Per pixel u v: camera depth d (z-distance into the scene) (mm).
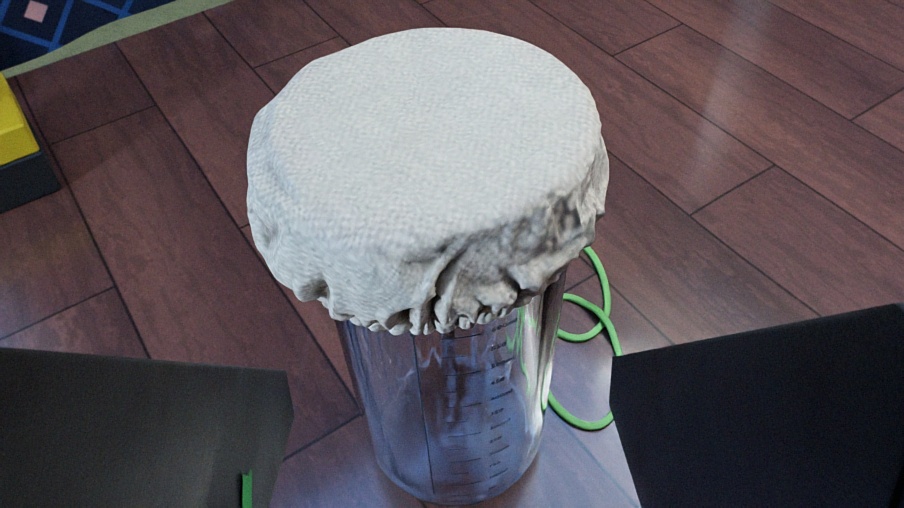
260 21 600
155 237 442
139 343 391
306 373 375
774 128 490
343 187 186
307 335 391
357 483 335
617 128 495
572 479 333
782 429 62
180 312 404
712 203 446
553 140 196
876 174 458
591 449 342
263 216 196
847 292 398
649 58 548
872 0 590
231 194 465
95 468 64
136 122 517
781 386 62
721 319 389
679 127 494
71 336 396
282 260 192
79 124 518
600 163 212
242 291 412
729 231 430
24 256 436
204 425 91
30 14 555
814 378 56
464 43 228
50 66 567
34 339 395
